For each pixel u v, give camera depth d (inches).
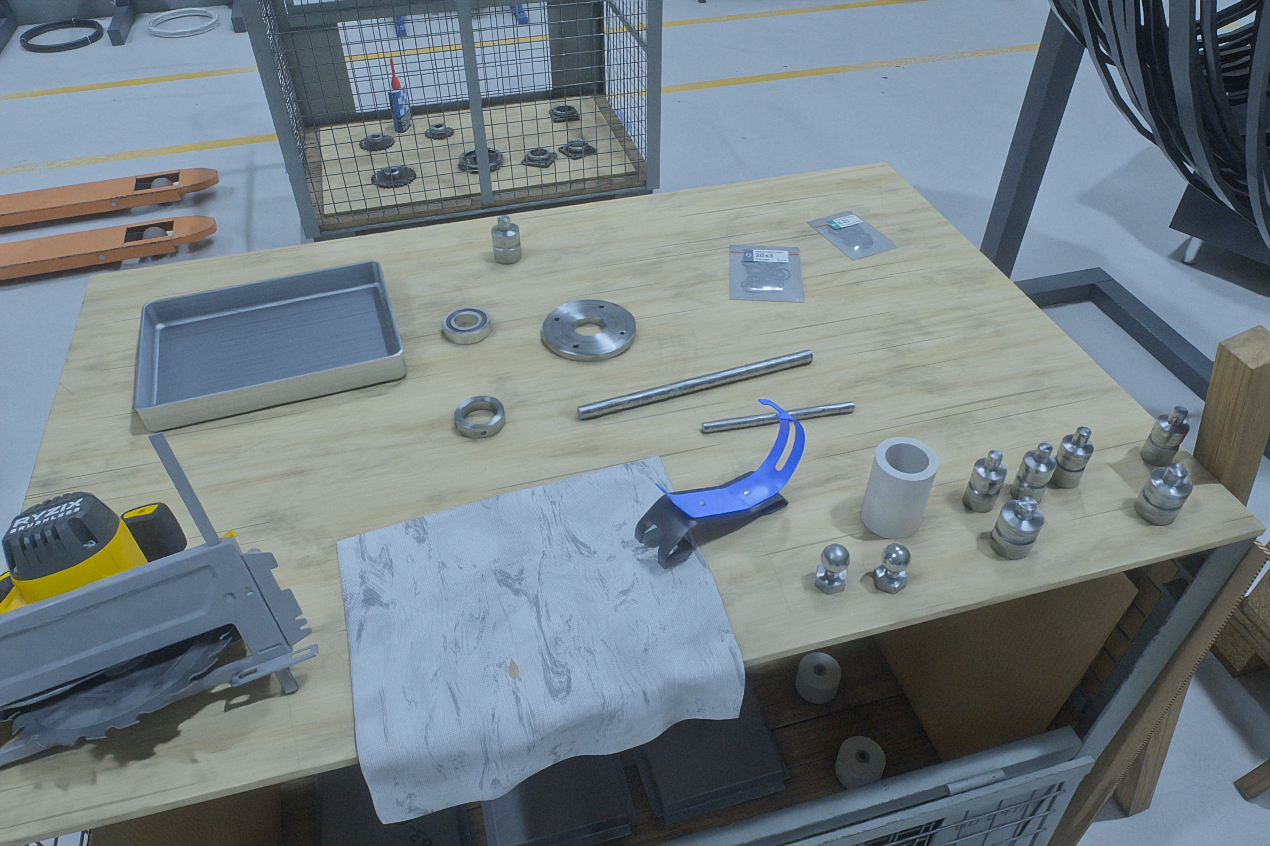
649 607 33.31
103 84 167.50
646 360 44.03
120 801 28.07
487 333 45.39
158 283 49.30
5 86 167.52
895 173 57.93
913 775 45.92
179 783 28.49
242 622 29.23
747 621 32.87
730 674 31.40
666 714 32.46
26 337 110.09
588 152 131.41
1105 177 138.04
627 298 47.89
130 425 40.86
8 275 116.84
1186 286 116.35
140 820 40.65
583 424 40.69
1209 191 66.72
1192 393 100.86
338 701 30.60
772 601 33.51
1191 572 37.85
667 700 31.69
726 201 55.40
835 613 33.09
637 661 31.64
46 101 162.18
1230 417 35.37
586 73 147.34
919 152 144.43
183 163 143.62
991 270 49.63
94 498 28.56
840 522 36.31
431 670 31.43
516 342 45.16
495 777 30.90
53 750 29.32
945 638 60.74
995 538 34.91
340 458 39.20
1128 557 34.88
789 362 43.12
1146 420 40.62
